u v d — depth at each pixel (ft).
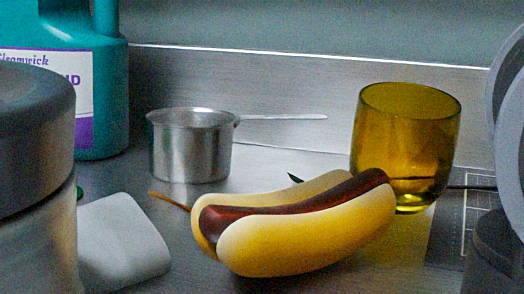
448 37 1.920
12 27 1.959
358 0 2.020
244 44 2.217
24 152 0.590
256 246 1.079
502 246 0.517
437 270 1.217
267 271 1.119
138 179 1.819
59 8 1.990
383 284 1.168
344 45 2.069
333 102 2.052
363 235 1.215
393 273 1.212
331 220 1.177
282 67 2.102
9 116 0.574
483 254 0.525
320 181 1.352
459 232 1.382
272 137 2.166
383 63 1.958
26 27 1.936
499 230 0.552
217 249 1.127
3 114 0.573
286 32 2.145
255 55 2.134
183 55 2.246
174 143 1.751
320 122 2.084
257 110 2.170
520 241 0.464
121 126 2.040
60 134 0.655
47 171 0.634
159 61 2.290
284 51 2.112
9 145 0.569
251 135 2.197
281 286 1.173
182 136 1.738
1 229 0.576
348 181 1.328
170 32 2.327
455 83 1.873
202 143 1.743
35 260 0.624
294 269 1.150
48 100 0.641
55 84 0.729
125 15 2.391
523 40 0.569
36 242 0.623
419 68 1.912
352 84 2.014
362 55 2.050
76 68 1.910
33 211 0.619
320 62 2.044
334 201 1.266
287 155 2.071
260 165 1.959
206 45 2.278
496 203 1.563
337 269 1.238
